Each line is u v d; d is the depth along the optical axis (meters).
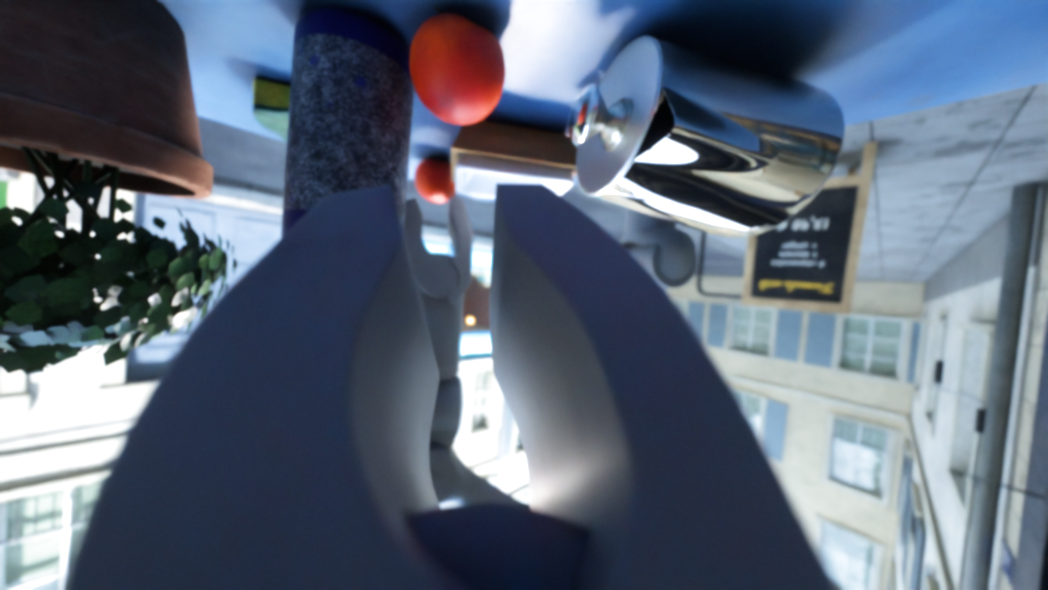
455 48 0.167
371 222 0.063
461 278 0.366
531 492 0.100
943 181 2.045
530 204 0.071
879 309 8.224
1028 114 1.336
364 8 0.182
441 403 0.357
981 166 1.809
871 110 0.234
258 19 0.197
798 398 9.324
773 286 1.999
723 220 0.206
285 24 0.199
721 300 10.939
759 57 0.193
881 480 8.151
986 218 2.685
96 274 0.158
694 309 11.531
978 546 2.032
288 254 0.055
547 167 0.299
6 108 0.140
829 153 0.178
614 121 0.189
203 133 2.294
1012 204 2.012
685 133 0.151
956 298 4.117
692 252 0.389
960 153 1.690
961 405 3.319
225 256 0.237
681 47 0.168
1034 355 1.853
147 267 0.170
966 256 3.787
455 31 0.166
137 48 0.176
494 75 0.181
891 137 1.594
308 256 0.054
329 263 0.053
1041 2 0.146
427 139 0.347
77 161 0.197
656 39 0.167
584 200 3.171
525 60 0.213
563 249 0.059
